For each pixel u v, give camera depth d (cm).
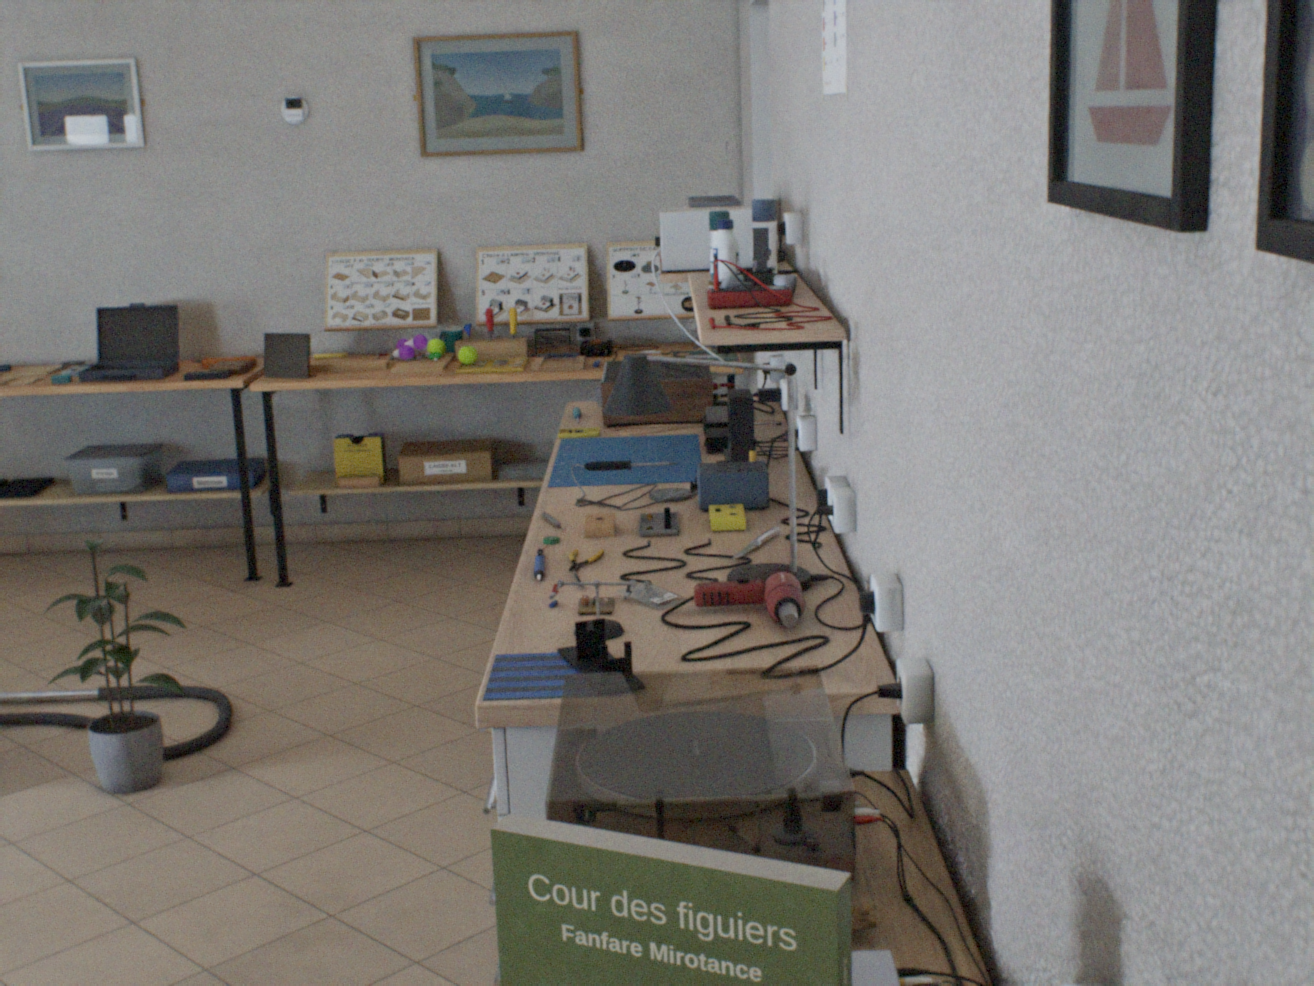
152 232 655.0
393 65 640.3
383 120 645.0
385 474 654.0
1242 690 97.7
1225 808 101.5
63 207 652.8
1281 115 84.8
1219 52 97.7
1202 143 99.7
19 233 655.1
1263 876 95.3
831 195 319.5
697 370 457.4
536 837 139.0
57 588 628.3
